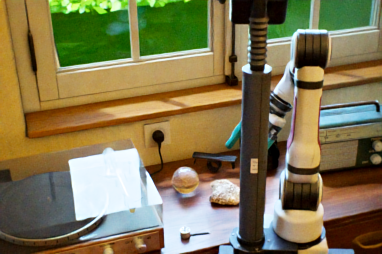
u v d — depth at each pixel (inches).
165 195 68.26
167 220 64.03
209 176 71.66
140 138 72.92
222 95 74.16
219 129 75.98
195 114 73.88
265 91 41.83
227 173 72.17
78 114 70.26
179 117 73.35
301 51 41.98
